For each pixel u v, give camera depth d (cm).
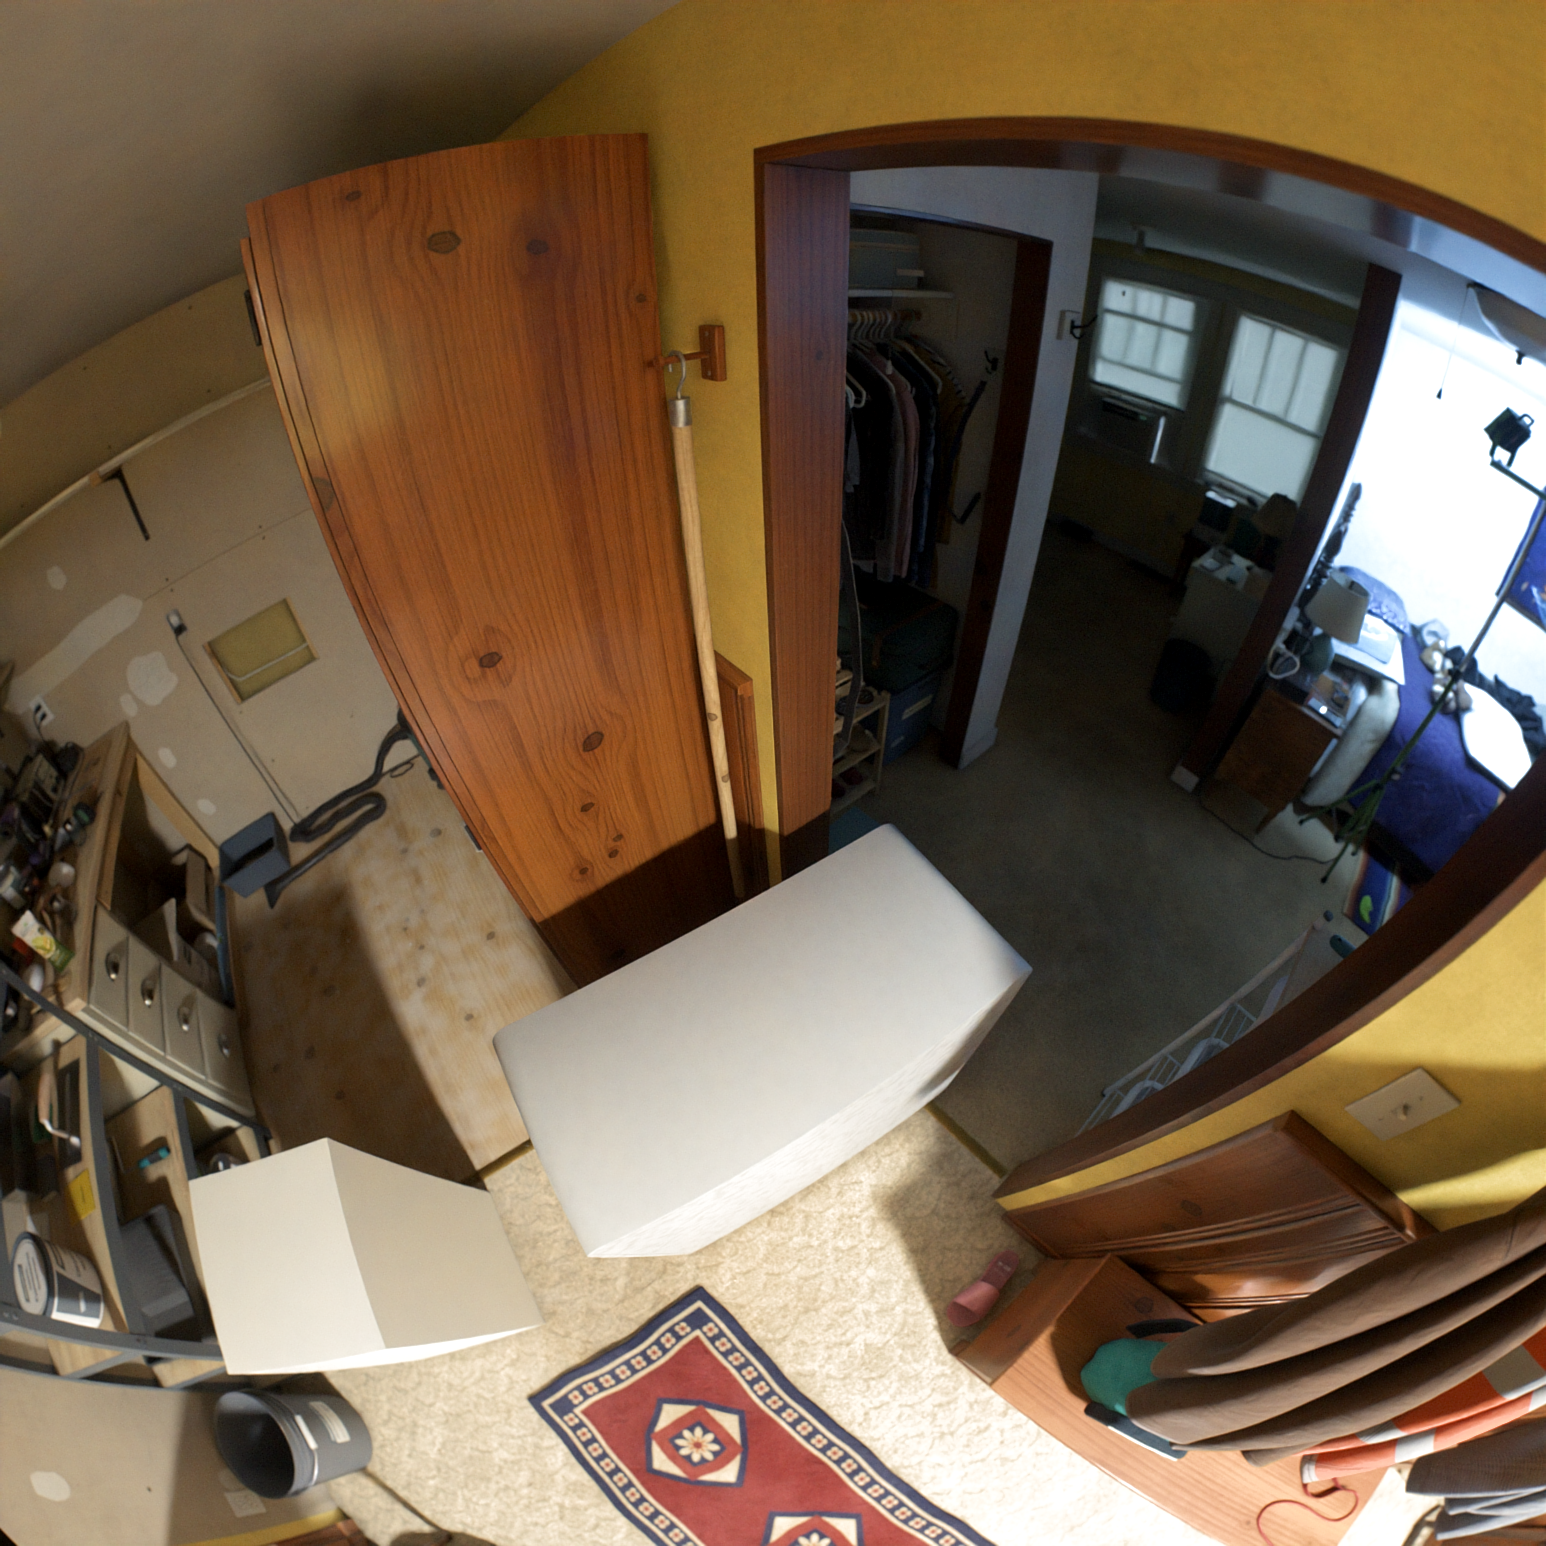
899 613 210.2
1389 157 12.2
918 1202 132.4
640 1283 115.0
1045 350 133.8
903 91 29.9
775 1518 68.4
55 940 68.1
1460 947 27.8
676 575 89.2
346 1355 47.8
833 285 57.3
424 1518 50.8
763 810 119.3
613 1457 78.0
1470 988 27.4
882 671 206.8
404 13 21.1
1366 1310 23.8
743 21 32.2
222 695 166.9
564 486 69.2
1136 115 21.1
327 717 206.3
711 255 55.4
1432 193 11.6
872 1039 83.9
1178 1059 154.9
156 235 39.8
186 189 32.5
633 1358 99.3
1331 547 172.3
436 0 21.1
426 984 171.7
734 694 101.3
